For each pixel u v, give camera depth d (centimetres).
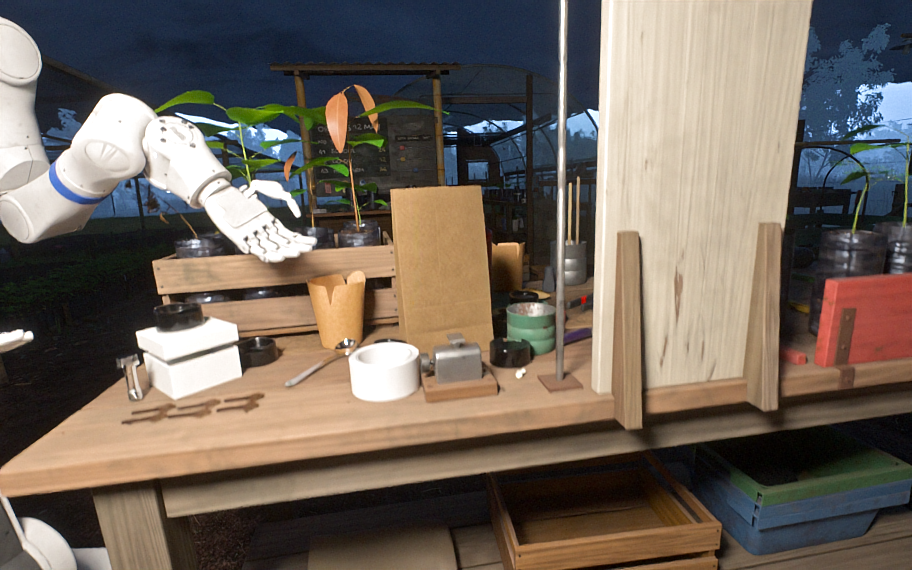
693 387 62.9
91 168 67.3
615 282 58.2
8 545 69.0
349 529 122.2
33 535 72.9
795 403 72.3
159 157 67.3
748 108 56.3
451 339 62.7
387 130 370.1
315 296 81.4
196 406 63.2
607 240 57.0
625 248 56.1
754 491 100.2
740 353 64.1
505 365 71.6
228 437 55.1
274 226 74.4
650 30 52.2
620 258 56.6
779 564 105.5
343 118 83.7
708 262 60.1
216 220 69.7
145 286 558.9
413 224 71.2
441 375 62.4
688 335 62.1
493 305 107.8
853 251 72.9
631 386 58.2
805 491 99.9
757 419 71.8
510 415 58.9
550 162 1879.8
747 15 53.7
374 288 95.1
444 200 72.1
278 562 112.3
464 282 76.2
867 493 103.5
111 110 65.7
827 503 102.0
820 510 102.2
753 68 55.3
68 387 274.3
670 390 62.3
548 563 92.2
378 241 94.7
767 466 114.3
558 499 126.8
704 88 54.8
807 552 108.5
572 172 685.8
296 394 66.0
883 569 103.0
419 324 75.1
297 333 94.6
